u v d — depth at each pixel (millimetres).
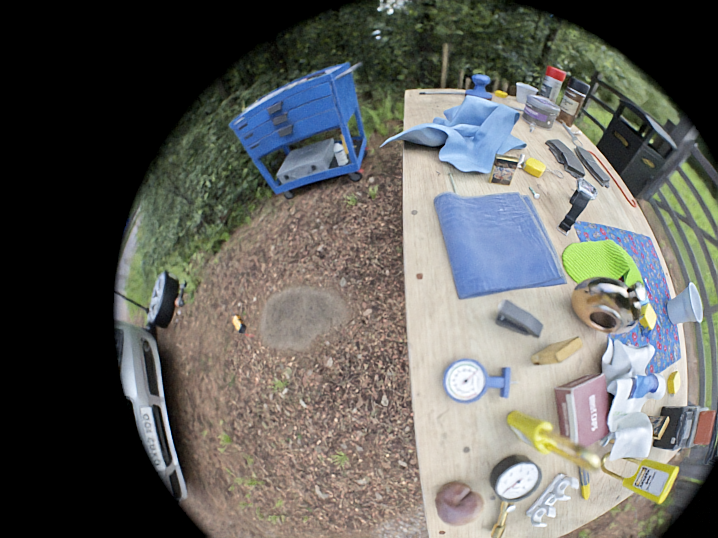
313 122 747
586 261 268
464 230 261
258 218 1310
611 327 202
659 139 739
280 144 801
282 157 1457
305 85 487
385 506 805
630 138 837
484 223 279
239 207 1312
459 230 259
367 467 874
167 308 949
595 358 235
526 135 374
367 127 1469
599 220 302
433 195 300
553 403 221
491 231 276
